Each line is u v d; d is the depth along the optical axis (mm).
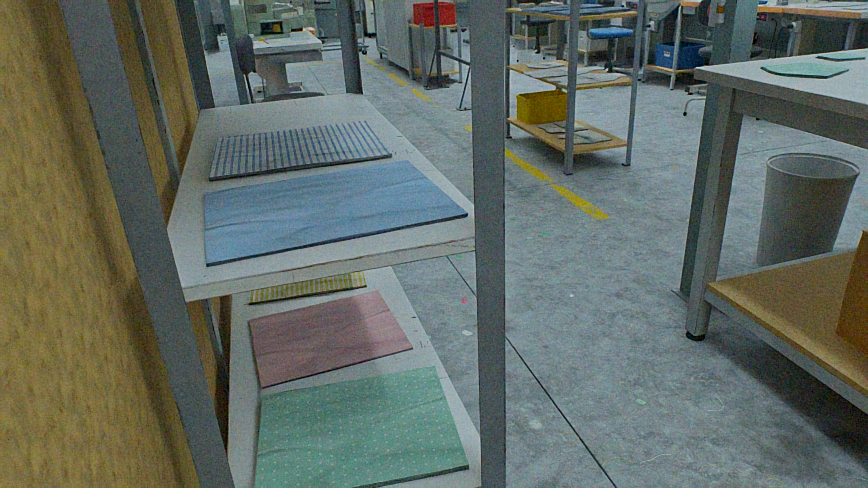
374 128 1137
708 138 1945
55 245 453
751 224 2737
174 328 607
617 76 3466
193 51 1338
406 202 762
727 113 1637
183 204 814
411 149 996
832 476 1426
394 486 837
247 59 3214
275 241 674
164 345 612
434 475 851
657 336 1984
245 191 831
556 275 2399
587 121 4567
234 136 1106
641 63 6788
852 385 1410
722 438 1557
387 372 1073
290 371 1081
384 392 1010
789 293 1770
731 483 1425
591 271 2414
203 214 776
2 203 378
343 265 637
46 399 392
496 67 596
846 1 4357
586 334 2017
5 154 394
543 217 2937
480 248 674
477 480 839
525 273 2428
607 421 1637
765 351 1879
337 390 1021
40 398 384
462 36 10113
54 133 492
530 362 1894
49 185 462
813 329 1599
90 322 501
